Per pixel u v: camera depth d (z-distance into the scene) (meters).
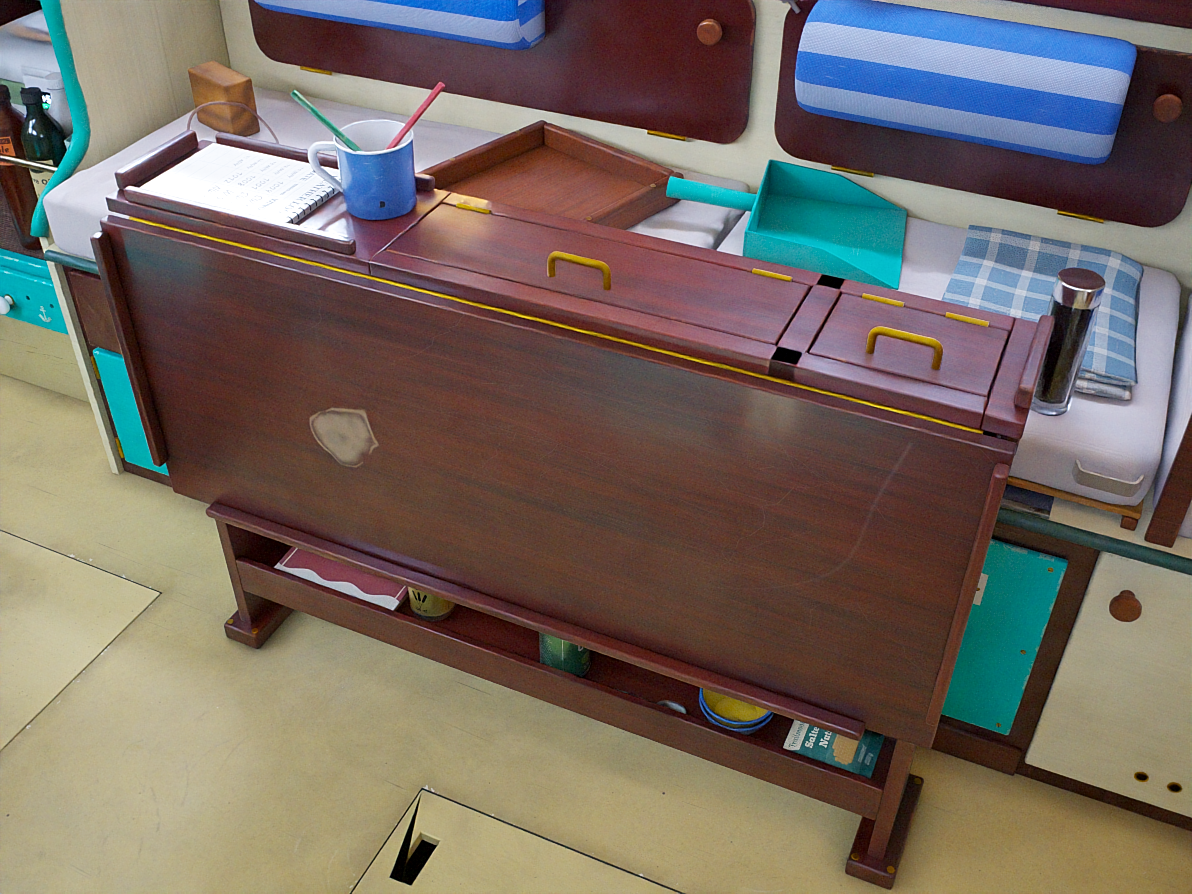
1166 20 1.400
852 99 1.526
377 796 1.568
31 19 2.219
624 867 1.488
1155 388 1.355
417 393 1.271
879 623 1.182
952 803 1.561
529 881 1.472
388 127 1.299
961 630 1.117
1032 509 1.323
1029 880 1.471
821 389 1.076
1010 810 1.551
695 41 1.665
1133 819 1.539
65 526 1.976
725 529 1.197
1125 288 1.481
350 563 1.464
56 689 1.703
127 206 1.324
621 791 1.577
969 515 1.063
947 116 1.485
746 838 1.520
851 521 1.124
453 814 1.547
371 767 1.604
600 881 1.472
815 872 1.482
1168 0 1.387
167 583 1.873
